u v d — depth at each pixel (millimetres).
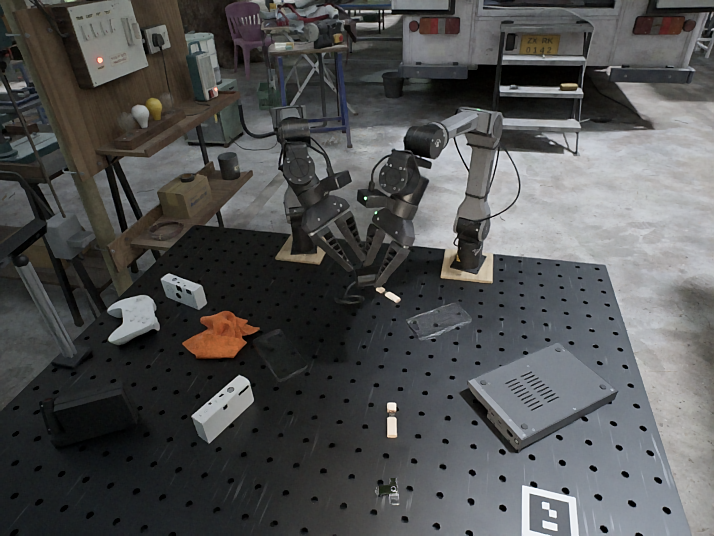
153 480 835
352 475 836
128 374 1044
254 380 1017
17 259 925
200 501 801
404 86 5676
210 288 1294
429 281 1286
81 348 1100
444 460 848
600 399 911
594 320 1136
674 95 5007
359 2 5766
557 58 3840
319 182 942
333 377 1017
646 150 3814
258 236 1513
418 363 1042
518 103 4964
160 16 1922
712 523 1431
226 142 4139
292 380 1014
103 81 1588
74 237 1697
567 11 3938
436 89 5518
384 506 783
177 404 971
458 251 1297
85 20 1492
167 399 983
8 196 3509
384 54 7245
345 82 5906
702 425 1711
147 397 989
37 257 2239
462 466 837
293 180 849
